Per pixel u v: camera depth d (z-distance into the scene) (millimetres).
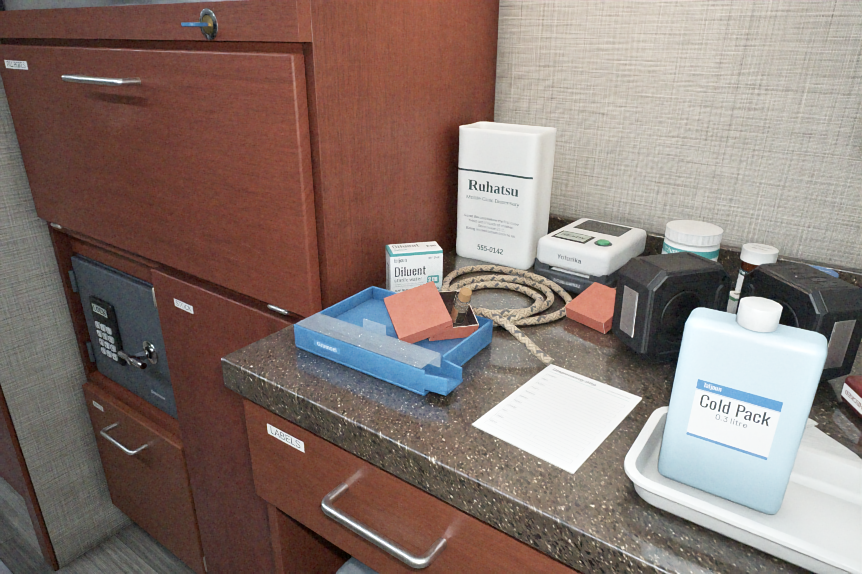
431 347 666
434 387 591
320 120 714
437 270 825
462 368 653
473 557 546
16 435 1340
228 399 1011
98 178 1038
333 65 710
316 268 788
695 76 835
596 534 435
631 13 858
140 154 932
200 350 1015
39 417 1370
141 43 873
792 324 612
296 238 771
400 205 881
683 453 466
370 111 781
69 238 1309
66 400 1412
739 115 818
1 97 1166
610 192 959
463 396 602
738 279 806
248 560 1166
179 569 1500
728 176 850
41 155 1145
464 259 978
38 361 1339
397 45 793
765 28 770
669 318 649
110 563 1515
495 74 1009
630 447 529
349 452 609
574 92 943
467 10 902
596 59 907
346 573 823
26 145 1171
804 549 389
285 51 706
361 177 797
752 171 830
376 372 629
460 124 959
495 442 533
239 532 1150
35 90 1075
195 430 1124
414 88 843
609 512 455
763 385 416
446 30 871
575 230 883
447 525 553
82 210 1115
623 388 619
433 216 958
